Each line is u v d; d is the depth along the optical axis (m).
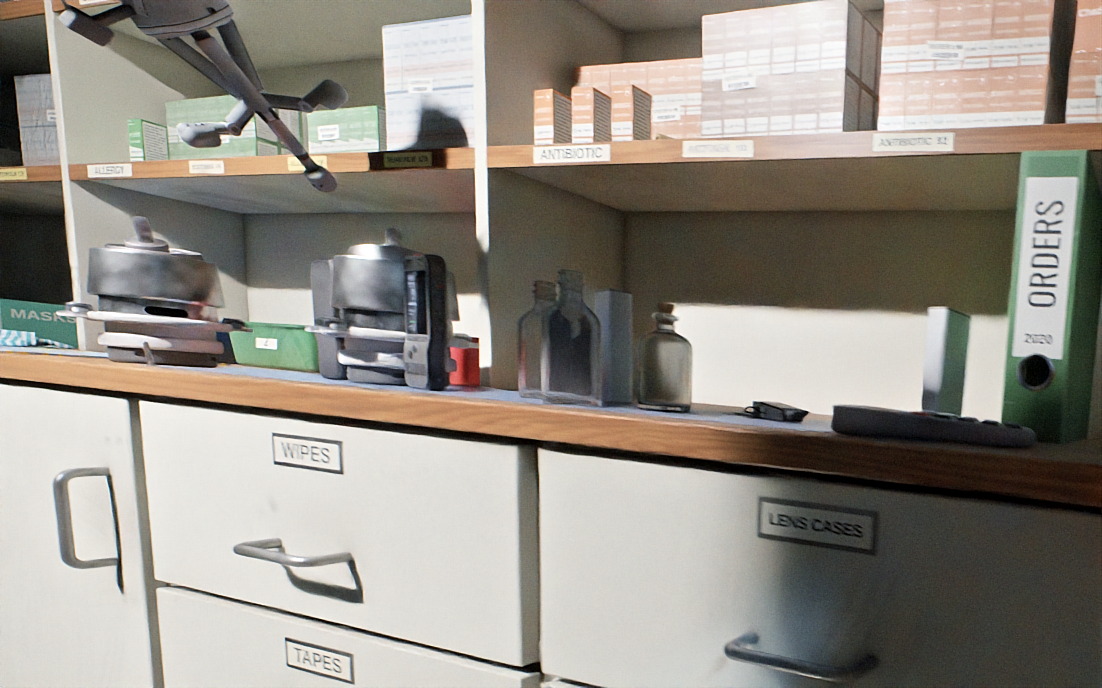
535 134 0.810
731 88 0.735
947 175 0.729
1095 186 0.646
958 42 0.670
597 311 0.683
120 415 0.700
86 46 1.060
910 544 0.455
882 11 0.858
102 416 0.709
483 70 0.801
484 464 0.560
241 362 1.028
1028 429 0.512
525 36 0.841
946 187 0.770
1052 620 0.432
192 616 0.701
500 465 0.555
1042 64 0.651
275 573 0.654
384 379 0.688
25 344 0.998
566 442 0.519
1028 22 0.650
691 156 0.732
